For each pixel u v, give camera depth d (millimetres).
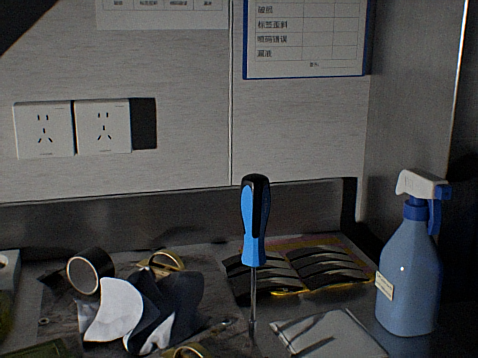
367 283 903
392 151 991
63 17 889
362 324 793
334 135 1067
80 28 900
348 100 1053
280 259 947
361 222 1126
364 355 717
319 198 1069
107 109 913
